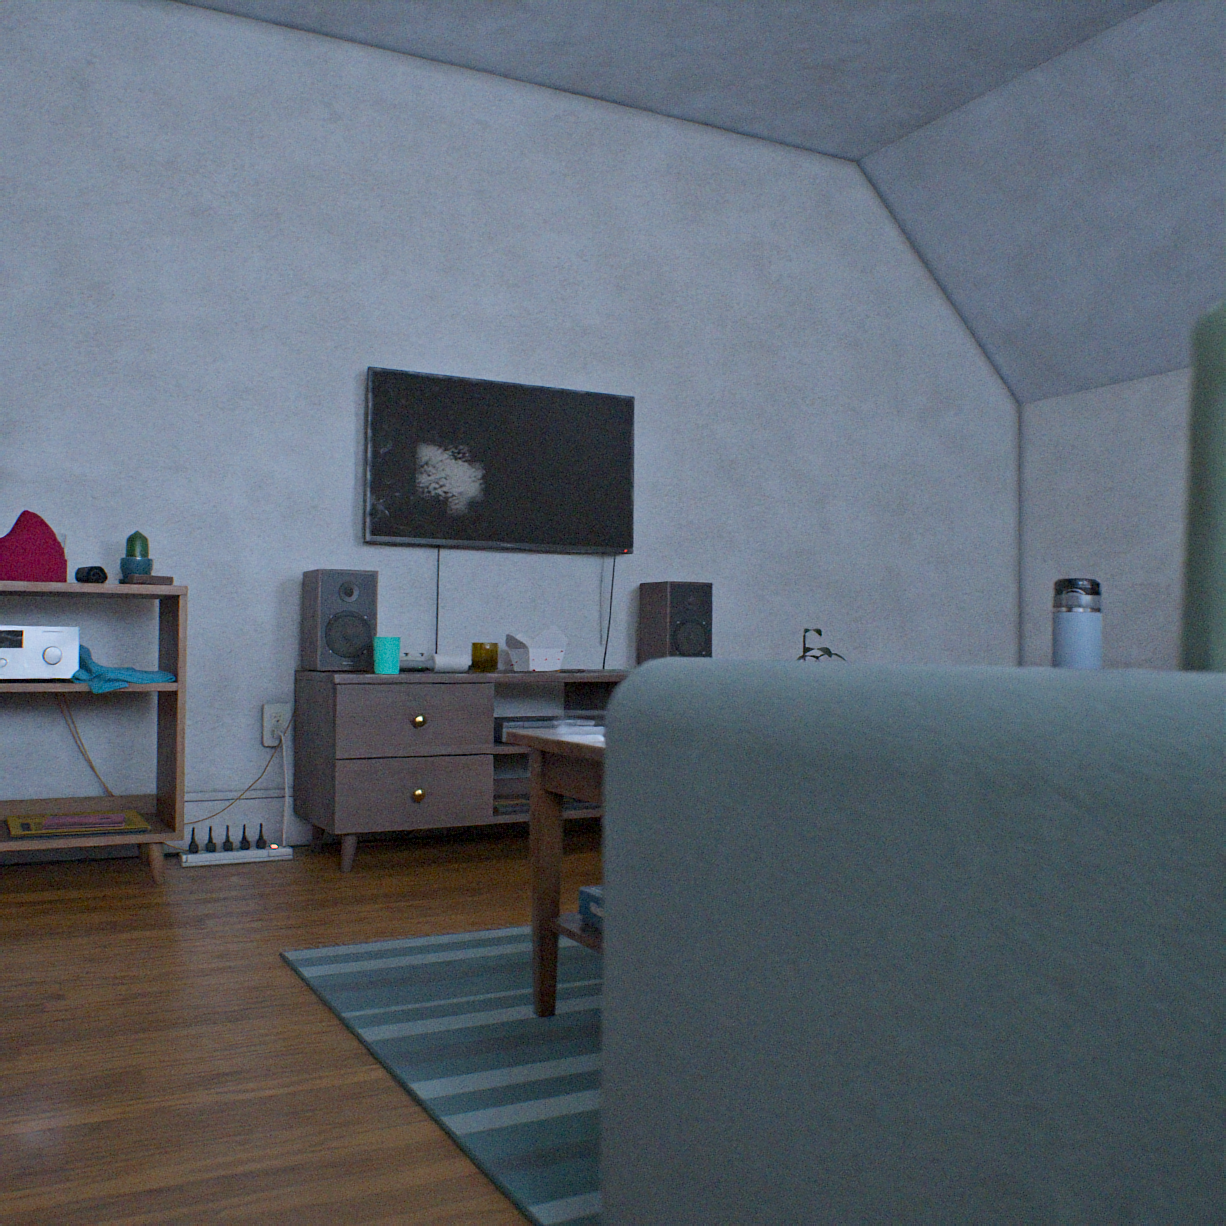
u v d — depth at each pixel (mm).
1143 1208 539
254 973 2189
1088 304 4342
